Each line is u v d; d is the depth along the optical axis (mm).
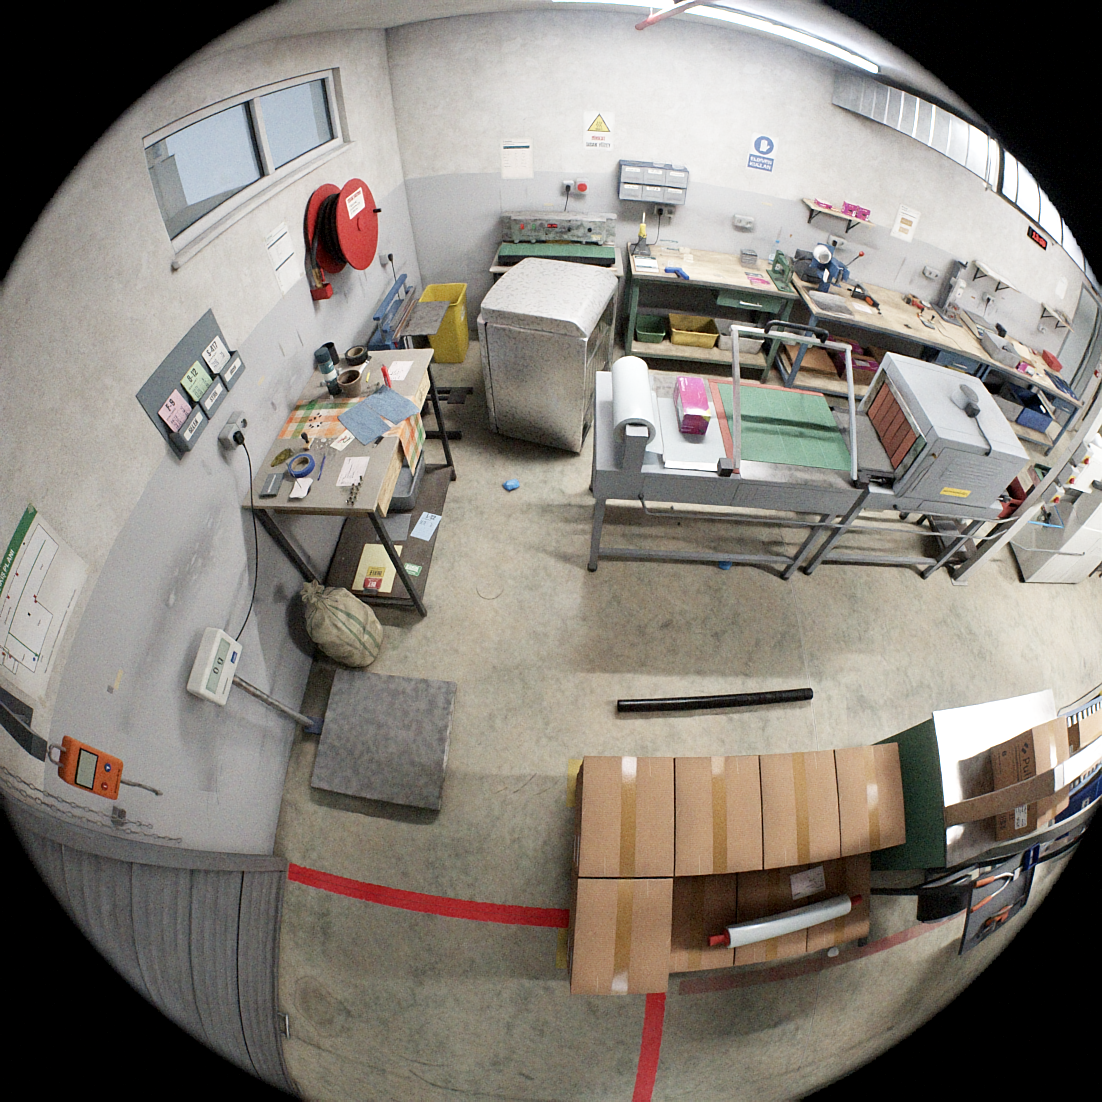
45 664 750
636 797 1412
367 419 1928
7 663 600
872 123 1958
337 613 1992
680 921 1361
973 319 2834
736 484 1904
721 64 1919
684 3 680
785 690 2171
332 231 1860
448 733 2067
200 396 1350
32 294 538
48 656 765
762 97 2069
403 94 2231
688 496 1991
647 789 1426
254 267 1526
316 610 1973
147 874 919
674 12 837
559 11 1703
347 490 1719
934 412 1648
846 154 2259
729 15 998
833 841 1276
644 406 1785
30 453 692
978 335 2811
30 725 644
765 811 1360
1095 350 2561
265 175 1470
